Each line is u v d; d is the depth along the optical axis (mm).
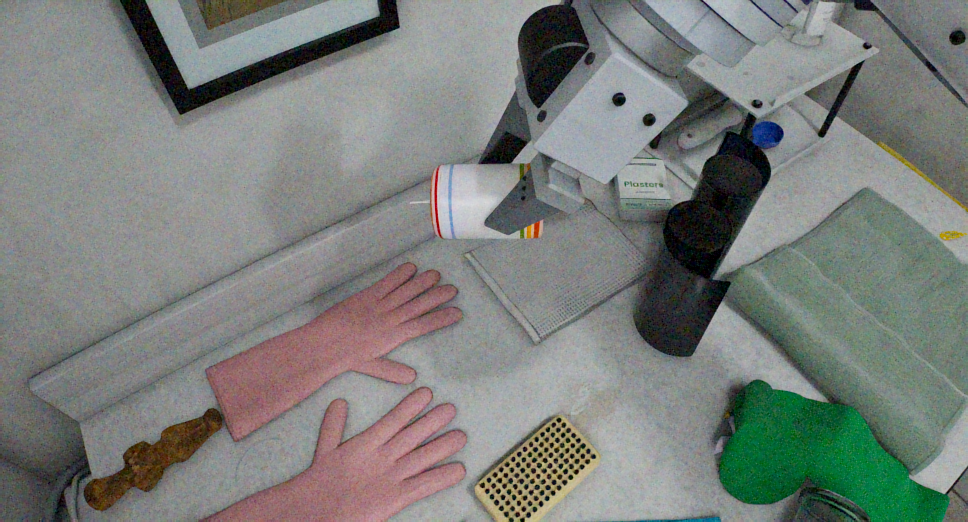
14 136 391
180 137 479
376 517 543
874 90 1051
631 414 612
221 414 620
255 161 542
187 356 647
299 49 467
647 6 240
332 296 710
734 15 219
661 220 766
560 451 566
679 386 629
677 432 598
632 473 574
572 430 579
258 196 573
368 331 671
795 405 608
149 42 390
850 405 587
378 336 664
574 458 562
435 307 692
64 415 614
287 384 626
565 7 280
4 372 524
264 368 640
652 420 607
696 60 707
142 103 438
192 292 609
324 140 573
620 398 623
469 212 339
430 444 585
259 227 602
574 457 563
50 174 428
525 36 281
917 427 547
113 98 420
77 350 565
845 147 854
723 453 545
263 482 575
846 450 543
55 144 415
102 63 397
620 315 685
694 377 635
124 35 393
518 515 527
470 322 683
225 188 543
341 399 621
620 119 267
